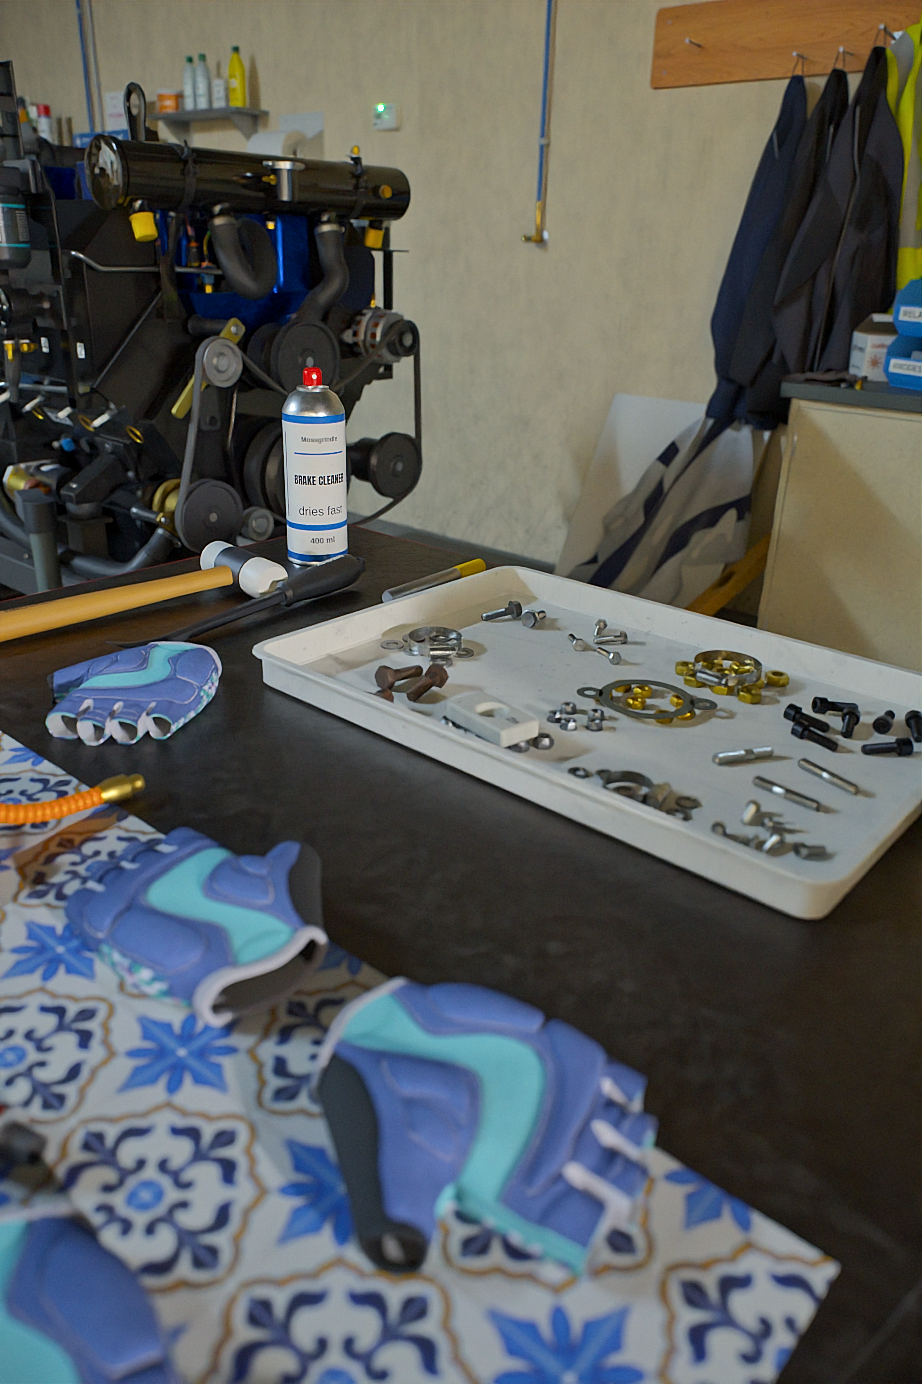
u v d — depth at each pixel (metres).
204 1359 0.312
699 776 0.663
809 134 2.753
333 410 1.031
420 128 3.764
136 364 1.897
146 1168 0.376
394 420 4.280
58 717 0.710
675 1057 0.436
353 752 0.691
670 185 3.197
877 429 2.429
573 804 0.609
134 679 0.729
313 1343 0.318
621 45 3.172
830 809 0.628
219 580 0.972
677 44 3.040
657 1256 0.348
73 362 1.812
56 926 0.507
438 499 4.243
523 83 3.433
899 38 2.604
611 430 3.508
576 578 3.476
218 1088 0.412
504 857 0.576
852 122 2.631
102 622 0.911
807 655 0.819
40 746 0.687
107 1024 0.444
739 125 3.006
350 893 0.541
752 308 2.895
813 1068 0.433
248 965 0.443
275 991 0.462
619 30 3.163
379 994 0.429
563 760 0.679
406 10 3.657
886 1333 0.327
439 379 4.052
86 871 0.551
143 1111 0.401
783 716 0.744
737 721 0.743
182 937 0.452
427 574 1.069
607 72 3.227
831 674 0.810
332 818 0.611
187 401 1.822
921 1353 0.321
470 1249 0.349
